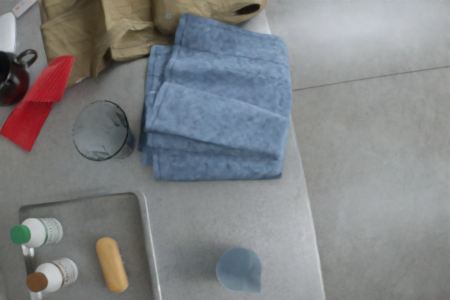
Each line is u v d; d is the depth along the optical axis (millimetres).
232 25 643
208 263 598
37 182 628
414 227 1456
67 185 625
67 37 666
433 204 1469
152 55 648
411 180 1491
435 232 1448
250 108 599
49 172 630
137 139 635
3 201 623
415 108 1543
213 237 605
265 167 587
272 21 1626
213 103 603
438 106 1542
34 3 690
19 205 586
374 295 1415
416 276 1419
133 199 616
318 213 1483
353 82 1570
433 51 1588
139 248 602
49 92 626
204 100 604
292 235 602
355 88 1565
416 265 1427
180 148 597
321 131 1538
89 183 625
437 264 1422
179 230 608
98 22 646
